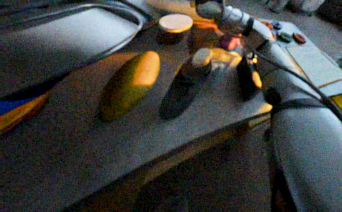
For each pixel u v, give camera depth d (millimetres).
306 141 111
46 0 126
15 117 236
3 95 91
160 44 402
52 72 92
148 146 246
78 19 97
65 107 260
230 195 718
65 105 261
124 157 235
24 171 219
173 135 261
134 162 234
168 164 604
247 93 336
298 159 104
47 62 90
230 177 746
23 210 205
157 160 246
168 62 361
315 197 95
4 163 222
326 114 128
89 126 248
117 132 249
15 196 209
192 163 730
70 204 210
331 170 102
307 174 100
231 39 472
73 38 94
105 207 431
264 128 938
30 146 231
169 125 268
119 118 260
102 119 256
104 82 293
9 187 212
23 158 225
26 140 234
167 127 265
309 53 694
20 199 209
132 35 119
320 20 4597
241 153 812
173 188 678
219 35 542
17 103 96
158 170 590
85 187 217
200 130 275
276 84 159
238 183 745
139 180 458
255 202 735
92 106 265
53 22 91
